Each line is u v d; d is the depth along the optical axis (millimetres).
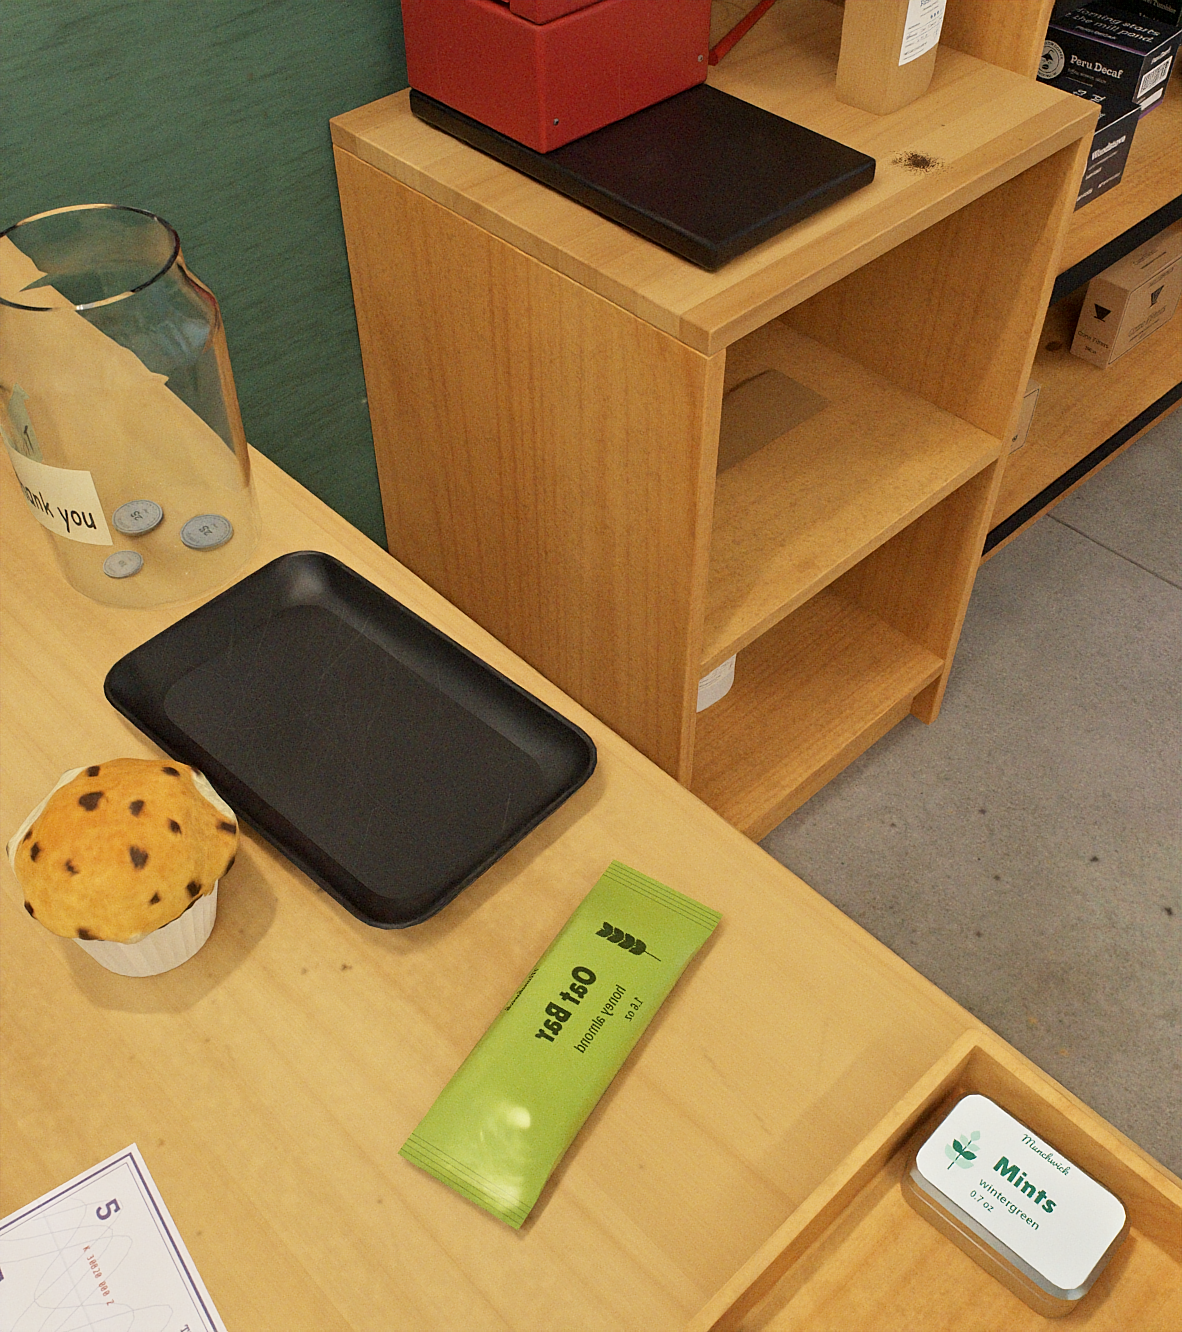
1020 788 1719
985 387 1443
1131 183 1728
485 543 1384
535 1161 446
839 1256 432
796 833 1675
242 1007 499
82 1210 449
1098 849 1656
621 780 568
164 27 1061
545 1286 432
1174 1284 426
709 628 1275
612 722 1378
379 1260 438
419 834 545
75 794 471
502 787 561
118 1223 446
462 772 566
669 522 1134
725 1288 397
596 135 1116
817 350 1573
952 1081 457
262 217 1215
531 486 1264
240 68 1124
